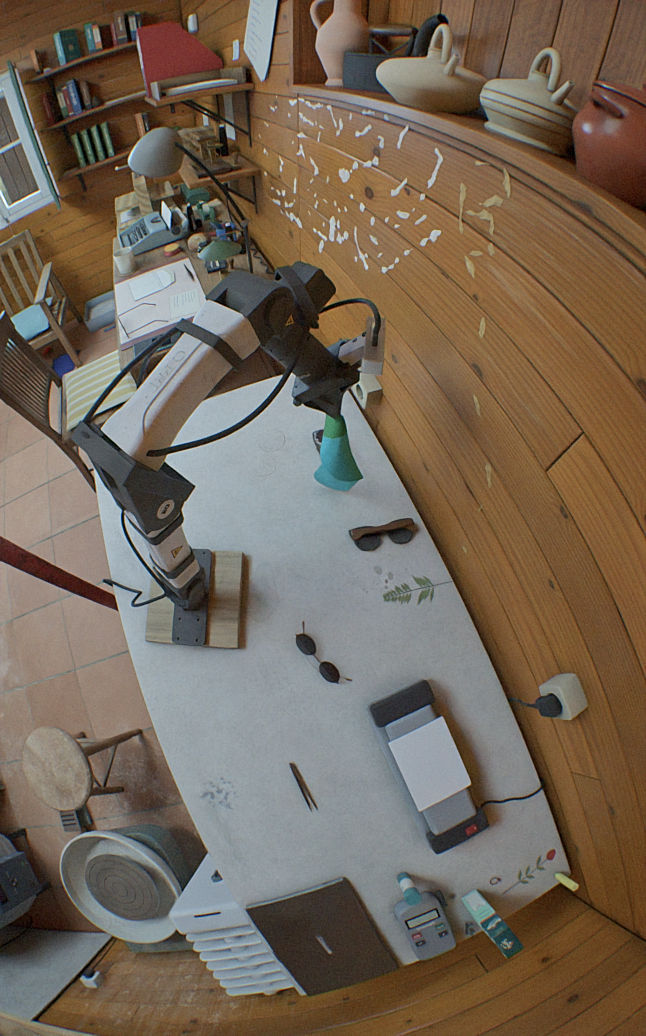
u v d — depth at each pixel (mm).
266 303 347
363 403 859
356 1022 373
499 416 493
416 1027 313
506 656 701
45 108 719
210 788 632
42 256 1622
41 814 1108
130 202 1300
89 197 1445
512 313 380
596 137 151
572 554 442
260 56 441
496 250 347
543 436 424
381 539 826
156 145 567
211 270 1148
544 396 394
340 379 467
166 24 374
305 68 401
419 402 695
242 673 721
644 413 268
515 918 578
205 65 595
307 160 605
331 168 549
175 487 406
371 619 764
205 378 366
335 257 739
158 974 622
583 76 147
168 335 345
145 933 720
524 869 550
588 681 463
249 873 564
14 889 689
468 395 542
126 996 472
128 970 625
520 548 557
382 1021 359
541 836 580
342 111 405
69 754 882
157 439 358
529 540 527
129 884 784
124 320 1060
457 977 444
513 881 540
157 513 407
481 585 720
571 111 171
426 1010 361
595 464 356
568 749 543
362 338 442
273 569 798
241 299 347
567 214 234
